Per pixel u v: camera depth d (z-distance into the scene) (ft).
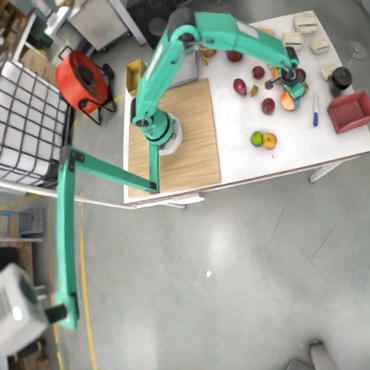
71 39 10.465
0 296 0.528
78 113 7.920
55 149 6.756
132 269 5.399
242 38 1.243
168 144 2.617
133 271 5.375
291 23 2.504
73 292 0.975
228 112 2.599
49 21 6.033
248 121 2.474
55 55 10.983
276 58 1.433
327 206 3.915
